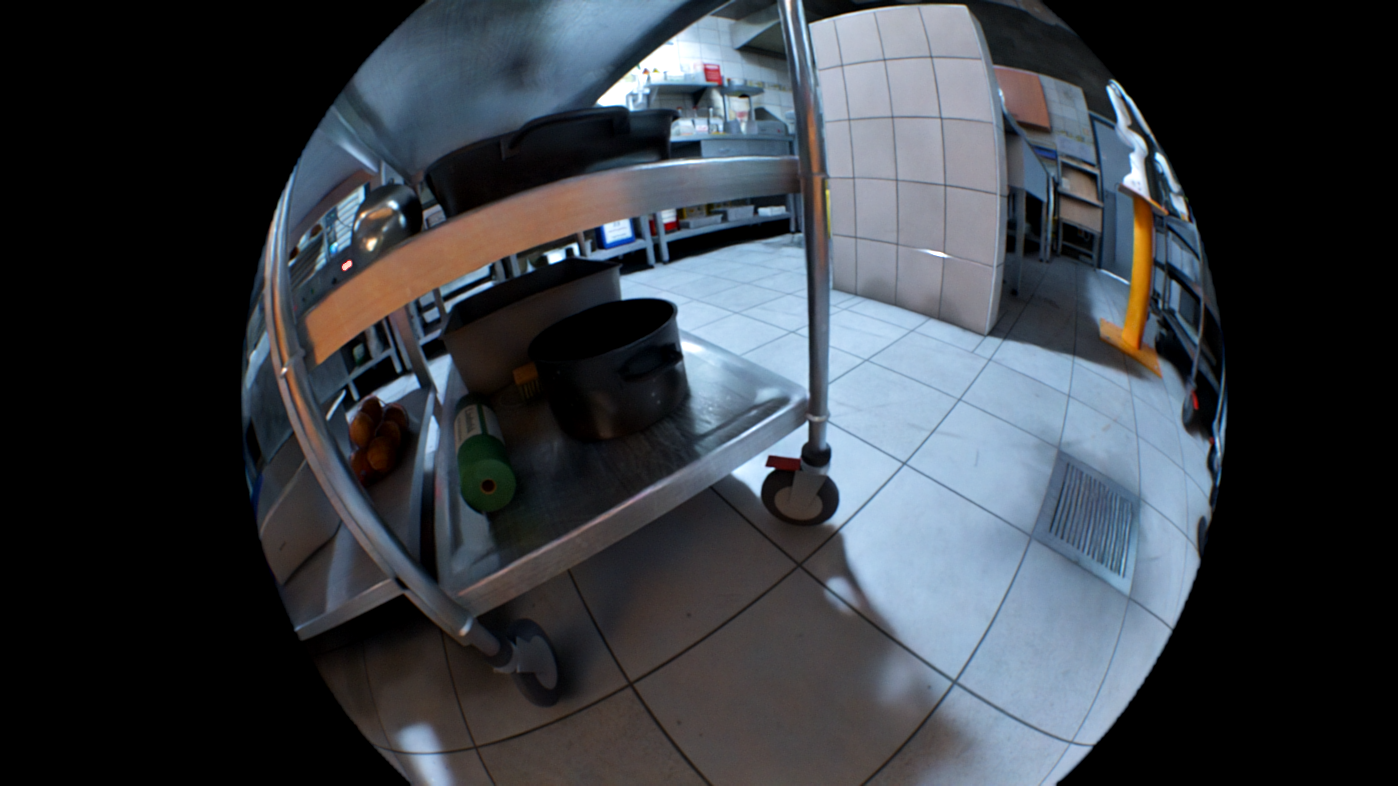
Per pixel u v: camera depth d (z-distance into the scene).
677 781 0.250
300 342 0.094
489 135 0.602
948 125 0.824
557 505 0.342
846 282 1.517
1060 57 1.081
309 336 0.101
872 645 0.385
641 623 0.451
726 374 0.532
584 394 0.389
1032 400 0.753
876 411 0.809
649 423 0.435
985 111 0.684
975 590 0.409
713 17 2.205
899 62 0.799
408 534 0.315
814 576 0.495
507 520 0.325
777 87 3.017
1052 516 0.464
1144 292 0.735
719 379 0.522
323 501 0.262
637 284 2.068
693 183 0.258
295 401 0.088
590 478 0.374
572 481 0.372
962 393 0.824
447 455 0.420
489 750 0.230
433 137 0.411
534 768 0.230
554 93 0.511
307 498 0.220
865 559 0.503
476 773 0.178
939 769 0.201
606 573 0.526
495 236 0.184
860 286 1.466
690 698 0.353
